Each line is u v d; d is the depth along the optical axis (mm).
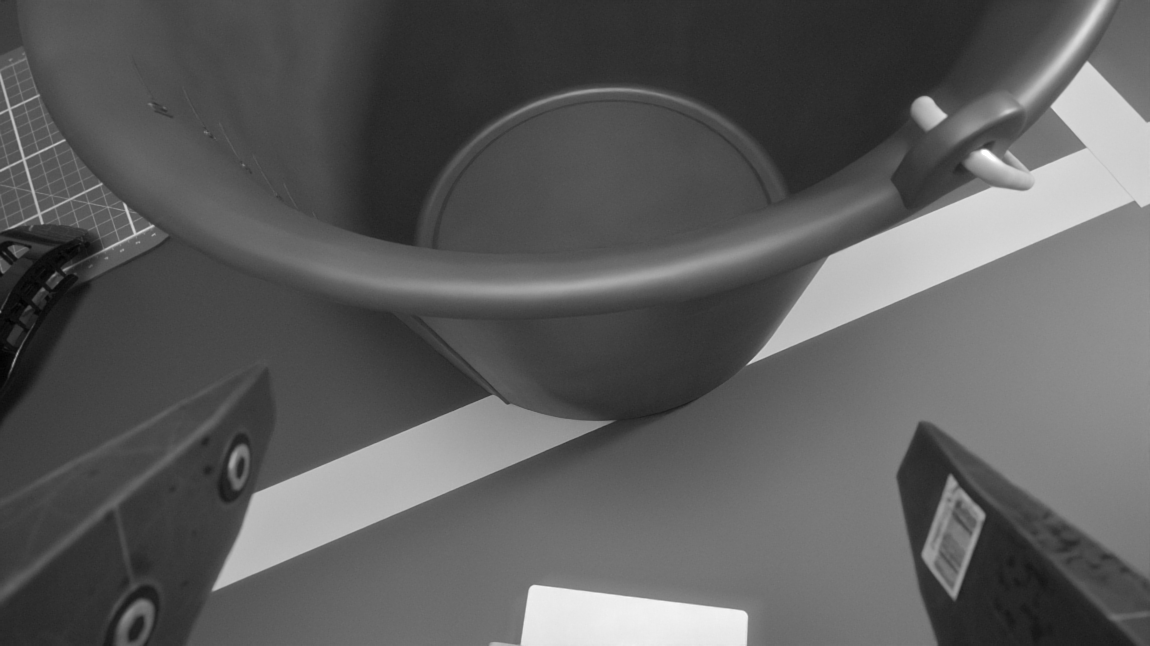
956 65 210
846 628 347
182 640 88
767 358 404
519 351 276
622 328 249
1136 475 362
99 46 218
